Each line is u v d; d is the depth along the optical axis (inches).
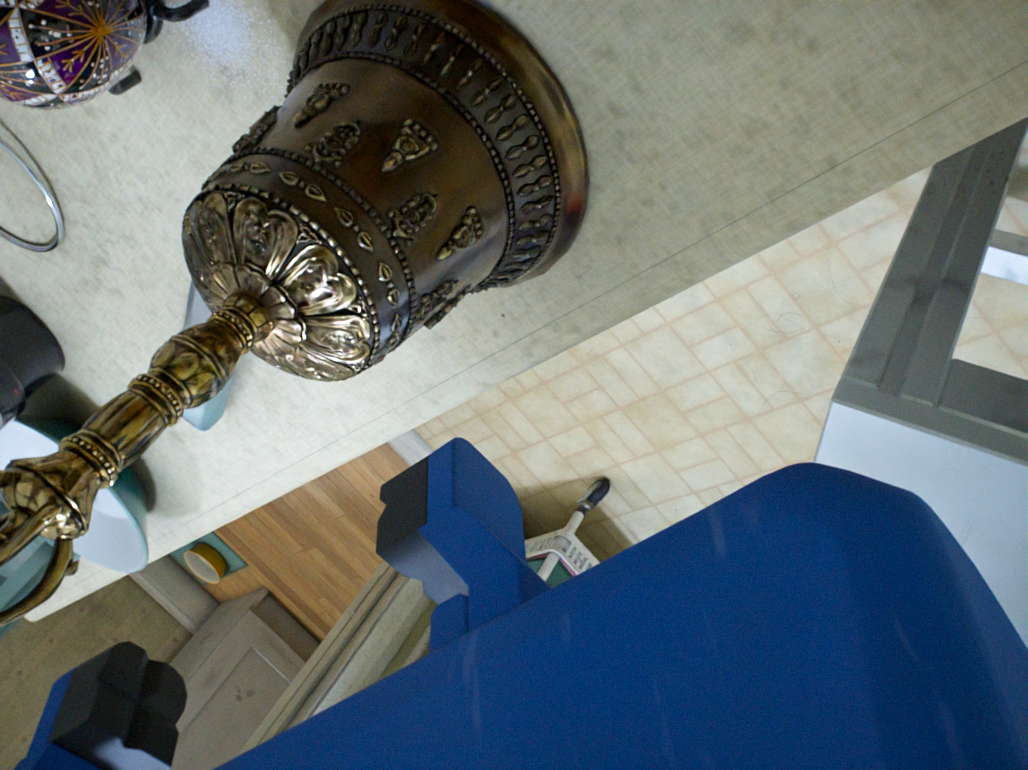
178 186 14.81
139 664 7.08
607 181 11.10
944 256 20.52
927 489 17.50
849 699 3.01
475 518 5.41
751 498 3.89
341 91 10.08
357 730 4.34
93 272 17.44
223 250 9.54
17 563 29.13
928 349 18.14
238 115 13.26
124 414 8.47
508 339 13.48
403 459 84.95
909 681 2.91
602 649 3.82
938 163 22.45
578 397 69.69
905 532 3.34
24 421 20.21
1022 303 50.01
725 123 10.00
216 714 106.68
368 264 9.40
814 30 9.03
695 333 61.07
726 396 63.09
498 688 4.01
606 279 11.99
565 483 76.46
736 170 10.26
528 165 10.64
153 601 119.82
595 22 9.99
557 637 4.00
